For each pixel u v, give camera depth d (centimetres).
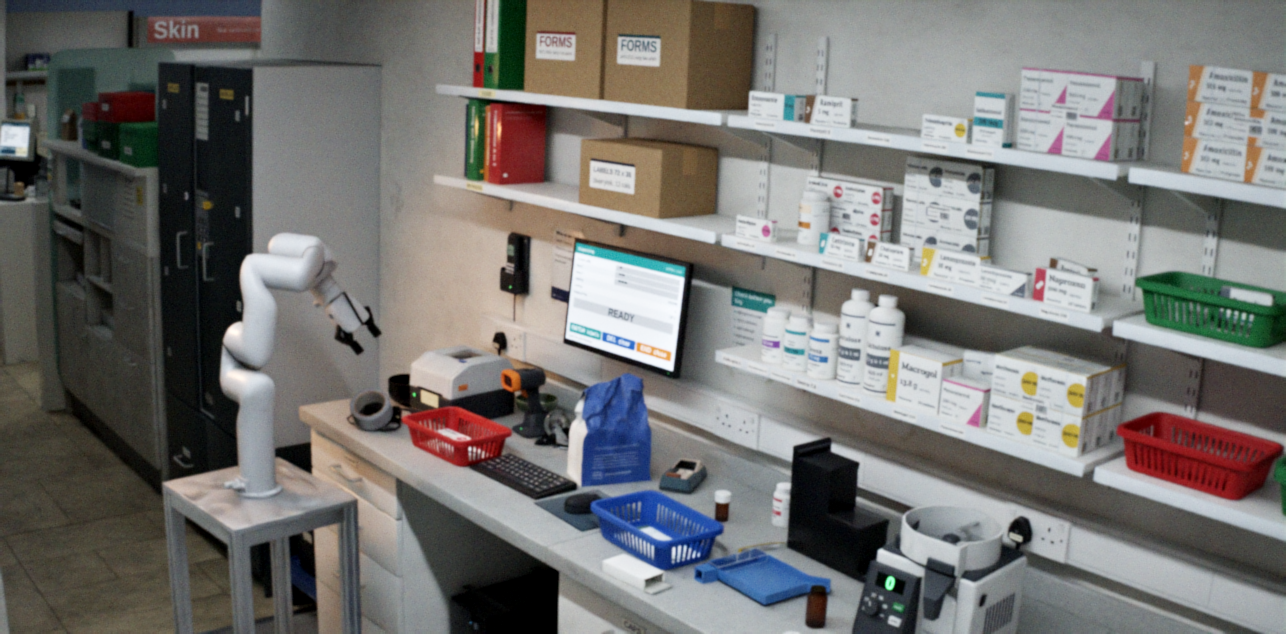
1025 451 226.3
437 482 305.2
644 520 284.4
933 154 262.5
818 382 264.0
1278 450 202.2
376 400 346.2
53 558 457.5
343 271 439.1
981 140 229.2
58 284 612.7
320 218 429.4
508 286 377.3
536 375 340.6
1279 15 200.8
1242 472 196.6
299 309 430.5
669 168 299.1
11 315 710.8
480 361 351.1
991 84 249.4
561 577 273.6
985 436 232.9
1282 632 206.4
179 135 455.8
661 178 297.9
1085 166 210.9
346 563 320.1
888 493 275.4
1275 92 187.8
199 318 461.4
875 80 272.1
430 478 307.7
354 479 338.9
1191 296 199.5
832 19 279.3
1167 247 223.5
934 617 217.7
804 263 263.6
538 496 297.4
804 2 285.0
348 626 324.0
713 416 316.1
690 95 286.6
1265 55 203.9
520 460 317.5
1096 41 229.9
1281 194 183.8
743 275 309.5
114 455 575.5
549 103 324.6
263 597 442.1
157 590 439.8
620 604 252.6
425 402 352.3
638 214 304.6
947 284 236.3
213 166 431.7
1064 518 240.9
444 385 345.7
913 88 264.5
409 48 418.0
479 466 315.4
